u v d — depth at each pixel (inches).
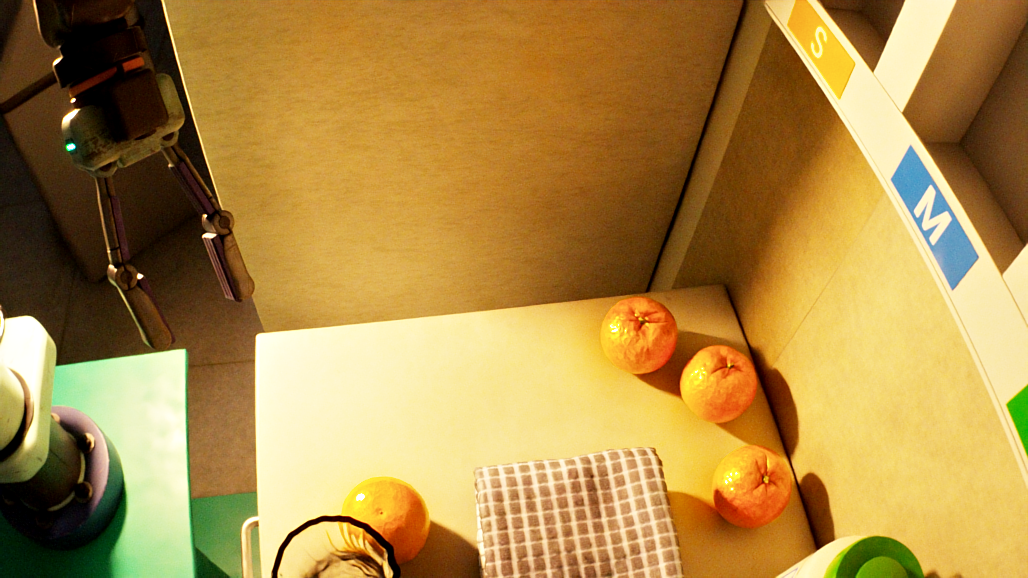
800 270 22.92
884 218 18.08
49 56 47.98
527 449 24.00
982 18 11.42
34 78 47.97
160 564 27.32
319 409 24.35
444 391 25.12
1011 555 12.99
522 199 30.33
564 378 25.71
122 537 27.79
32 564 26.22
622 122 27.70
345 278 32.50
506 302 36.23
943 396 15.93
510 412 24.79
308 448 23.45
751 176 25.69
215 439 58.06
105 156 11.16
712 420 23.97
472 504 22.71
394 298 34.35
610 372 25.95
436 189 28.97
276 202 27.88
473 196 29.67
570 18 23.40
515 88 25.50
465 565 21.46
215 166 25.73
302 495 22.43
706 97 27.27
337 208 28.81
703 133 29.37
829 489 21.61
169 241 70.27
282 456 23.19
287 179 27.01
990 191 13.59
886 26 16.53
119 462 29.55
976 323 10.95
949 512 15.51
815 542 22.44
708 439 24.51
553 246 33.25
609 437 24.42
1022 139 12.39
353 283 32.89
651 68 25.70
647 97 26.84
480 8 22.53
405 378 25.32
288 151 25.90
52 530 25.78
